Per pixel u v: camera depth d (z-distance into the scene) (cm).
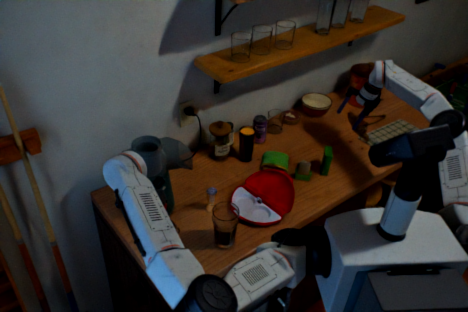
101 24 134.0
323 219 173.3
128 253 150.7
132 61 147.4
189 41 158.1
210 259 142.3
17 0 116.7
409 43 262.1
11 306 159.2
